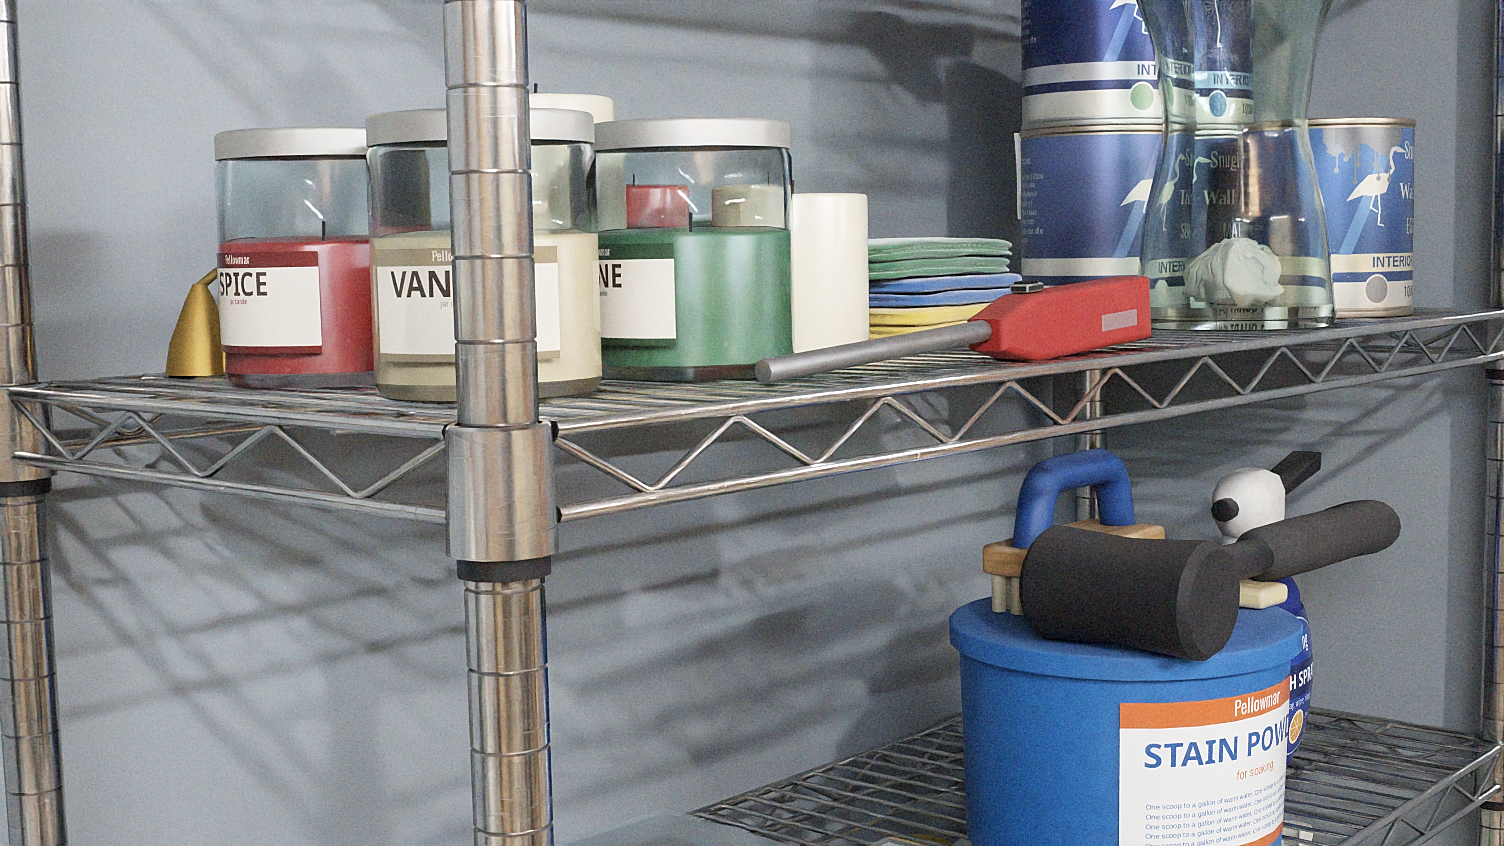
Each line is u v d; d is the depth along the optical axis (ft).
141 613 2.927
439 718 3.397
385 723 3.304
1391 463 4.289
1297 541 3.477
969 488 4.638
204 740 3.026
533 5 3.472
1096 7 3.704
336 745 3.226
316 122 3.124
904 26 4.334
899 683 4.462
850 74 4.193
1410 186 3.697
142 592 2.926
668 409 1.981
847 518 4.274
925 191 4.431
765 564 4.065
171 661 2.972
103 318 2.850
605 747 3.724
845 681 4.303
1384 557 4.321
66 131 2.786
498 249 1.780
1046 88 3.784
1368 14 4.224
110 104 2.837
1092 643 3.171
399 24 3.242
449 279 2.084
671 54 3.756
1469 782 4.230
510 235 1.784
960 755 4.038
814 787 3.845
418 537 3.338
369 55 3.198
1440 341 4.183
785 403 2.121
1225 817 3.152
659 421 1.970
